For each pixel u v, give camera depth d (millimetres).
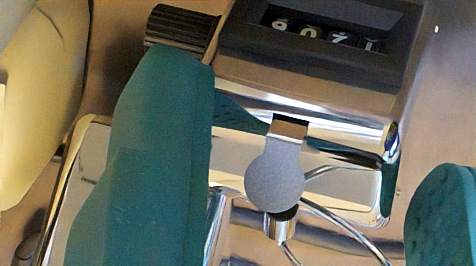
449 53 226
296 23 204
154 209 146
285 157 180
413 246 200
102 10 235
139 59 244
